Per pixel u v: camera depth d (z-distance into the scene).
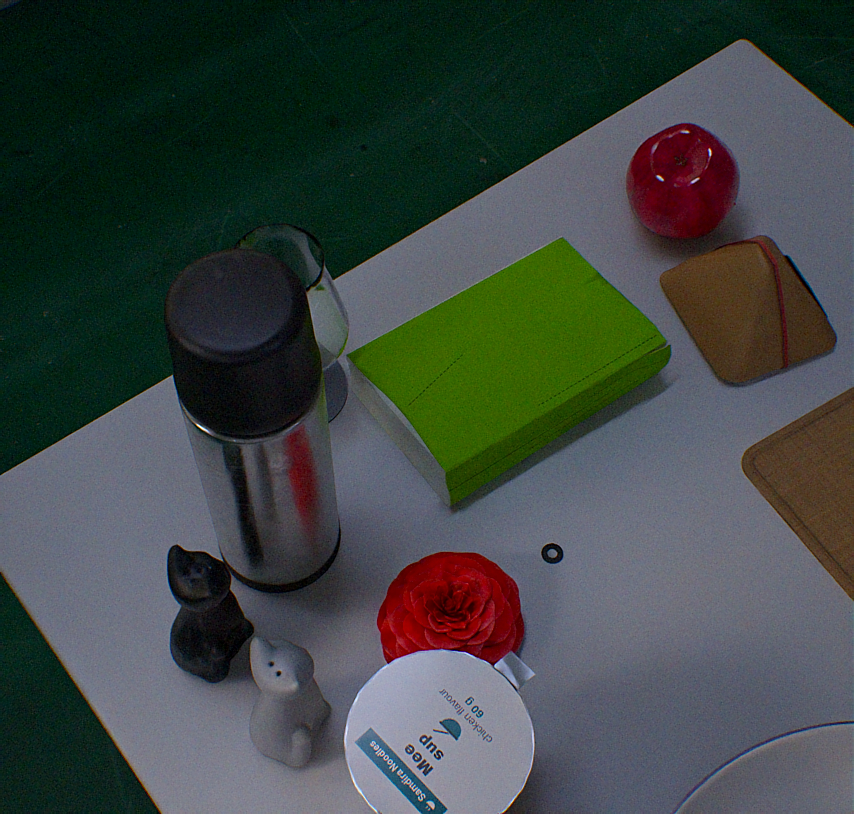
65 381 1.827
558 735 0.833
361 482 0.919
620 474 0.924
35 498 0.910
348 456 0.928
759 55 1.121
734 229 1.031
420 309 0.990
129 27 2.156
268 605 0.873
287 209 1.979
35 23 2.157
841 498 0.914
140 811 1.544
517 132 2.058
